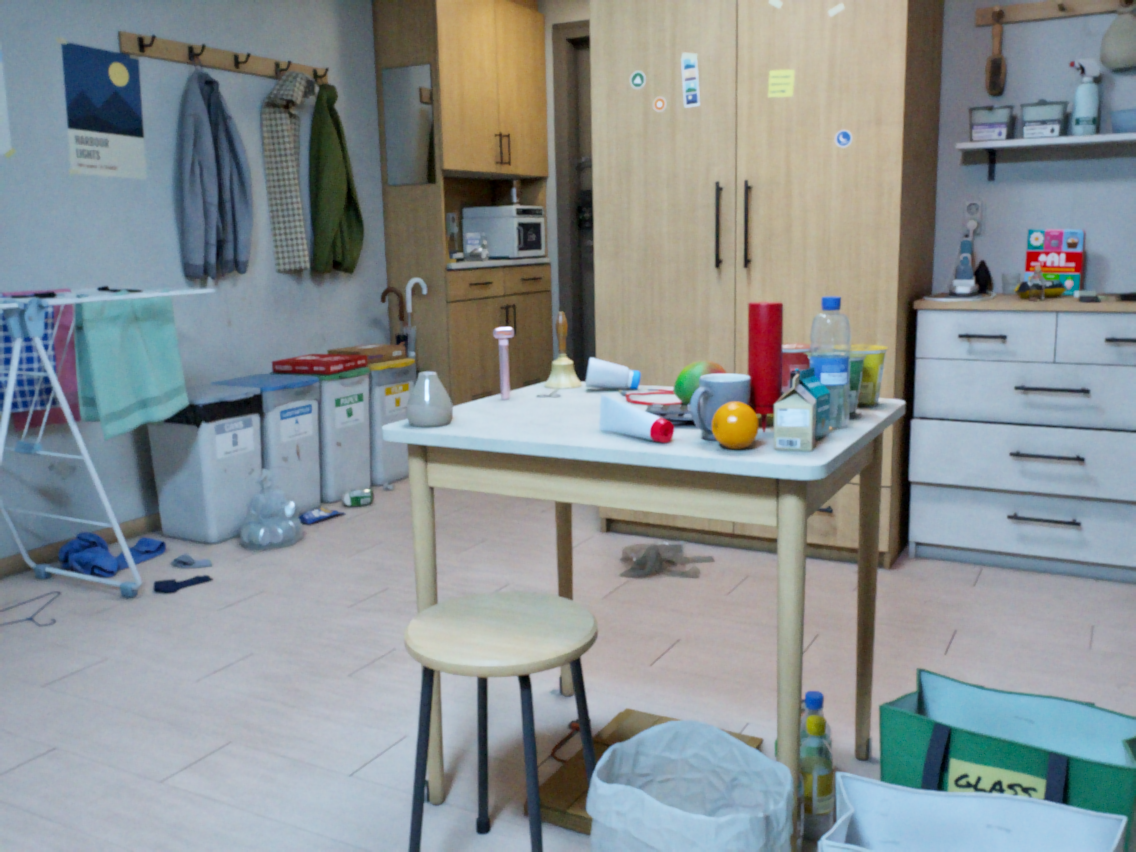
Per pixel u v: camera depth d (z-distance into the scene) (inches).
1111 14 124.53
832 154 120.01
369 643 106.55
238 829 73.37
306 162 172.88
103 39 137.99
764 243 125.60
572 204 216.41
